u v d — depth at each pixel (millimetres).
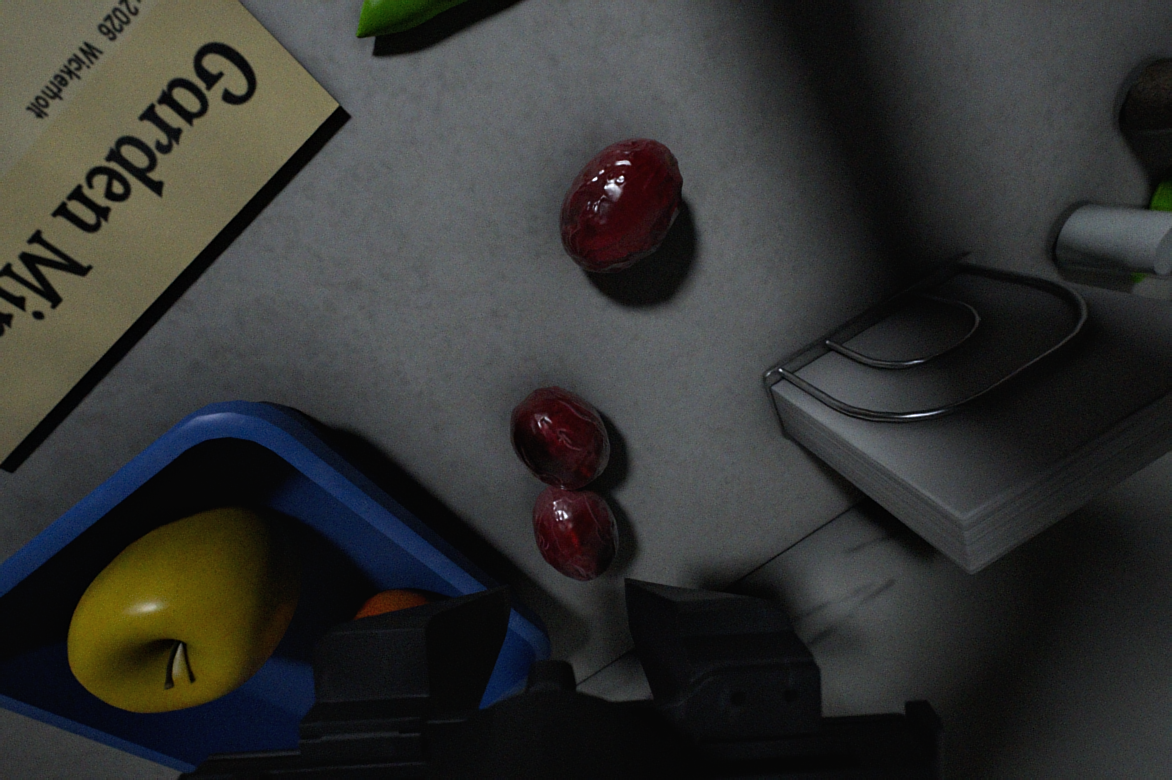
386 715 118
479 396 253
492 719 96
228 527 212
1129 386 196
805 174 253
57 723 212
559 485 242
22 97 165
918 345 266
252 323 213
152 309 202
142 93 172
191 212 189
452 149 208
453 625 141
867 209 270
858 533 368
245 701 275
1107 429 187
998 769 243
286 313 215
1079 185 302
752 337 283
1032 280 258
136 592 183
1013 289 267
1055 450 189
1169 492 296
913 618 309
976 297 275
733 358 285
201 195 188
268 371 222
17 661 210
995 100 265
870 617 321
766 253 265
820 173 255
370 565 270
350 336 226
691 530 329
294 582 225
